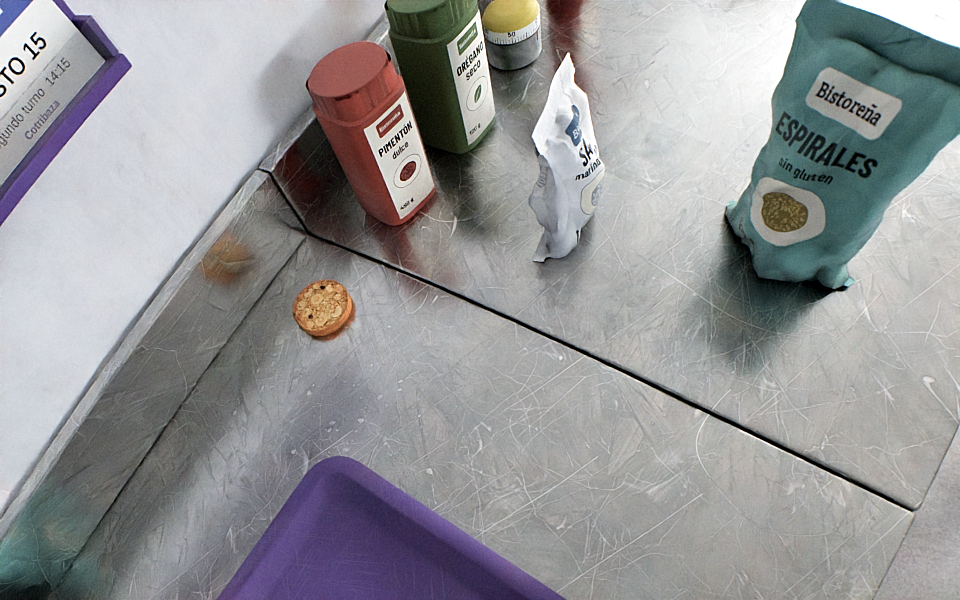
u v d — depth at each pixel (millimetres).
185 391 573
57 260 424
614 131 496
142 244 477
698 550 355
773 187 331
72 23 333
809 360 365
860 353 353
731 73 469
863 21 252
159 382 539
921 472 315
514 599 372
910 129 245
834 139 280
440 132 542
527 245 490
